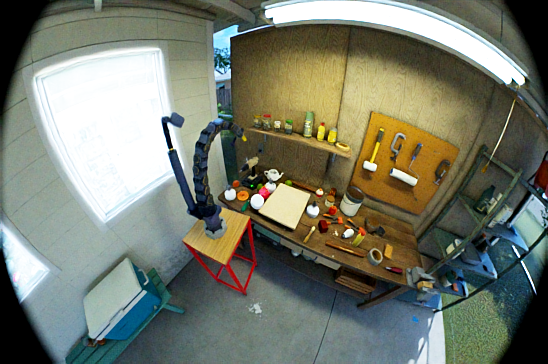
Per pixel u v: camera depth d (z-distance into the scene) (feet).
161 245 3.331
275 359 2.331
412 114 2.058
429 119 1.853
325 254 2.577
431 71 1.407
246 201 3.623
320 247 2.716
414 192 2.626
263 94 3.805
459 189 1.784
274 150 4.598
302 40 2.531
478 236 1.541
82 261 1.092
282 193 3.783
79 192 1.132
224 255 2.347
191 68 2.762
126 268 1.854
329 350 2.448
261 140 4.677
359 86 2.472
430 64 1.355
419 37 0.806
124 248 2.178
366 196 3.592
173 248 3.802
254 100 4.054
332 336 2.789
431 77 1.462
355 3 0.804
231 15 2.560
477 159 1.271
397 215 3.228
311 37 2.401
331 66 2.564
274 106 3.832
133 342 1.587
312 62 2.723
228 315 3.292
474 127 1.162
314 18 1.274
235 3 2.009
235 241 2.624
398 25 0.802
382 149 2.750
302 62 2.832
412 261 2.126
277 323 3.232
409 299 2.855
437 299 2.386
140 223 2.620
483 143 1.083
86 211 1.283
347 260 2.428
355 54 2.159
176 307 2.760
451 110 1.439
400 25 0.786
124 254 2.179
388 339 2.256
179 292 3.526
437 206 2.359
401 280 1.856
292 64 2.972
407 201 2.830
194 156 1.913
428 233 2.666
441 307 2.076
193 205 2.317
